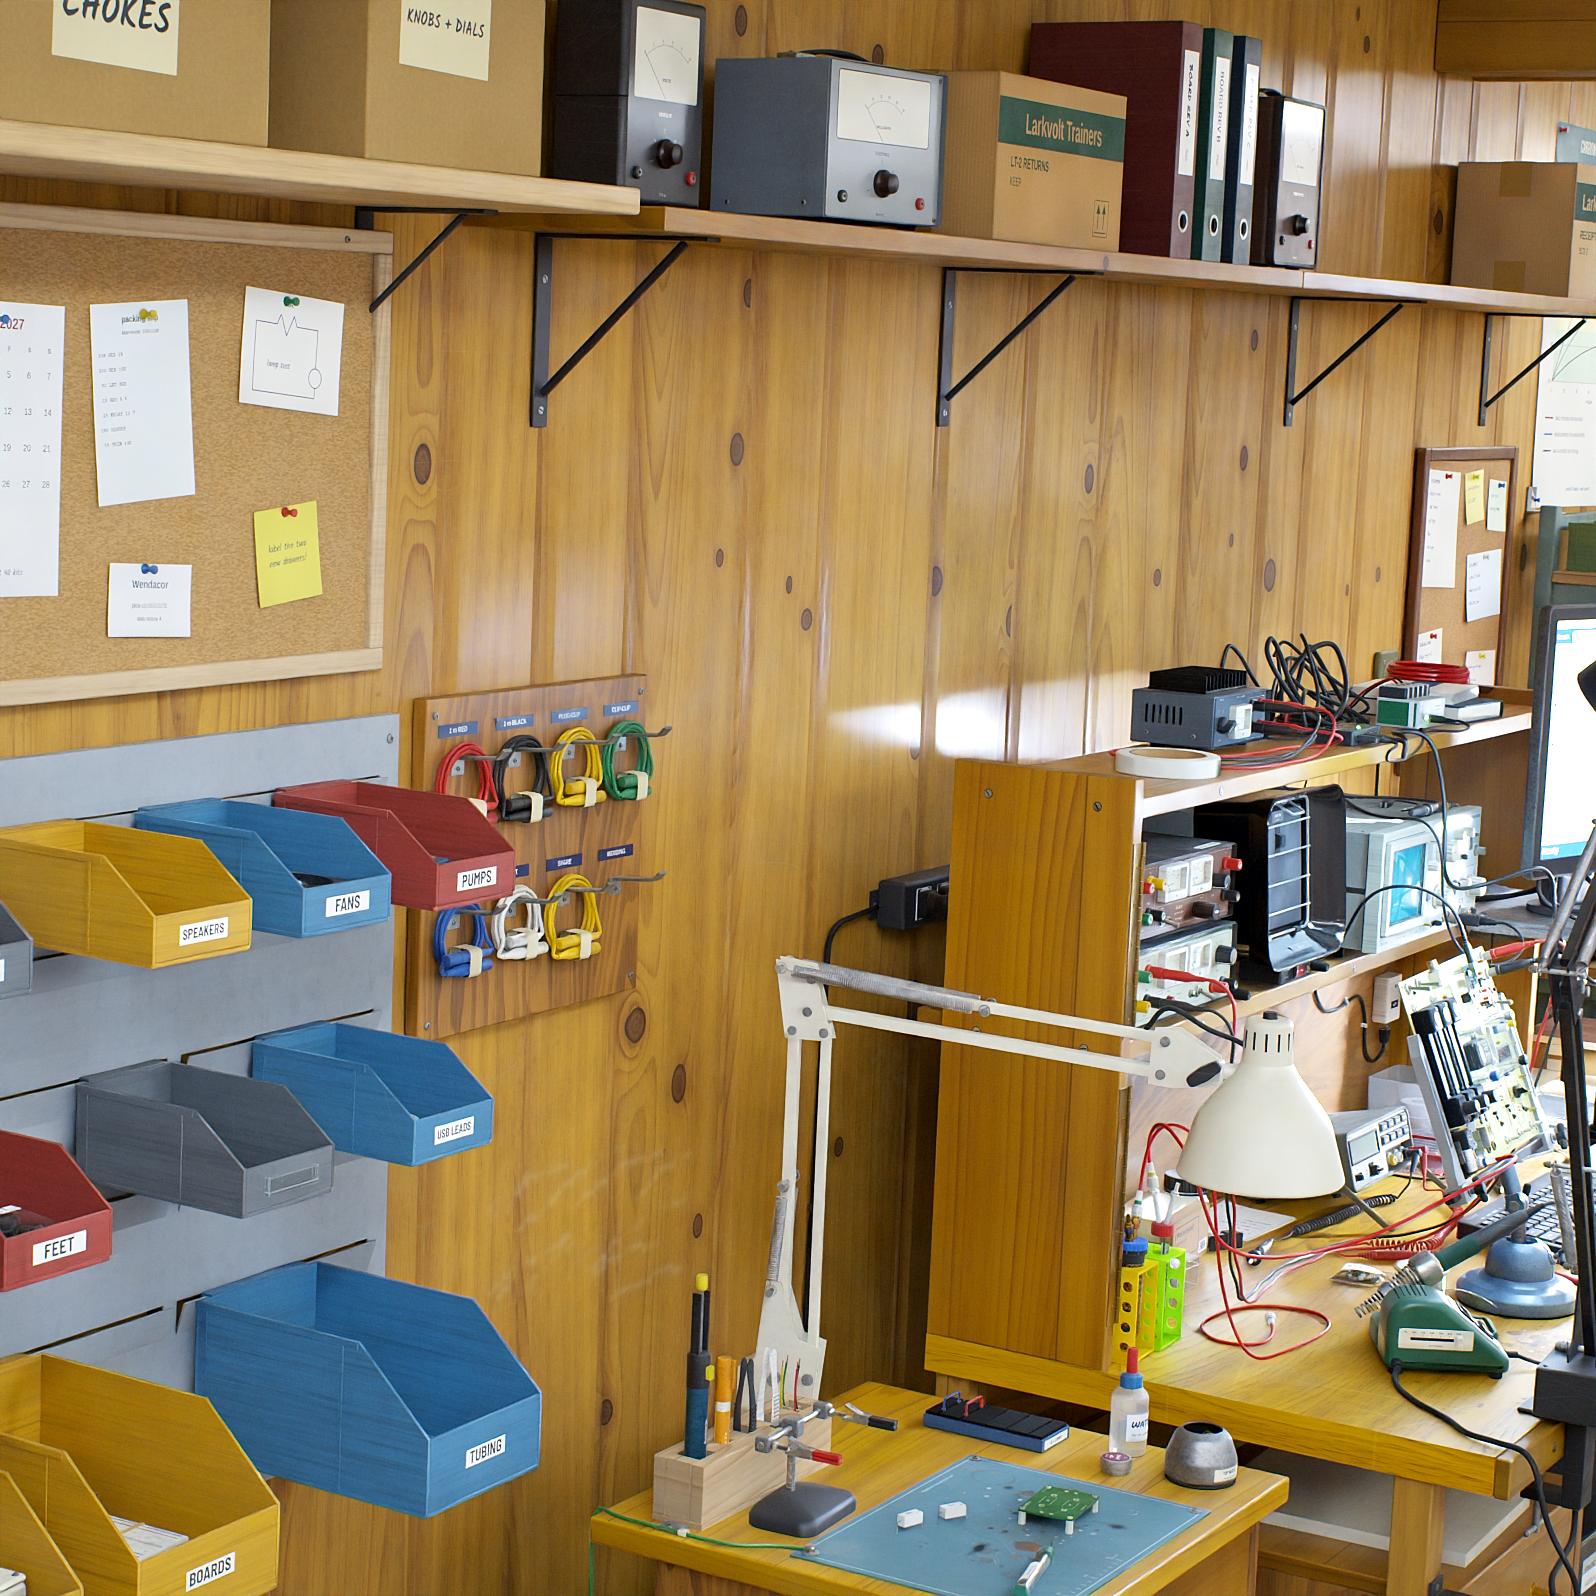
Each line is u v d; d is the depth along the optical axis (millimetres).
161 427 2499
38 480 2395
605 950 3084
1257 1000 3503
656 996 3197
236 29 2209
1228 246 3683
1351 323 4512
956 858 3295
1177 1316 3378
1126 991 3213
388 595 2777
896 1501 2924
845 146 3011
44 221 2366
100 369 2438
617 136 2826
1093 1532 2869
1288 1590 3236
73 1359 2521
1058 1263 3278
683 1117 3263
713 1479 2843
